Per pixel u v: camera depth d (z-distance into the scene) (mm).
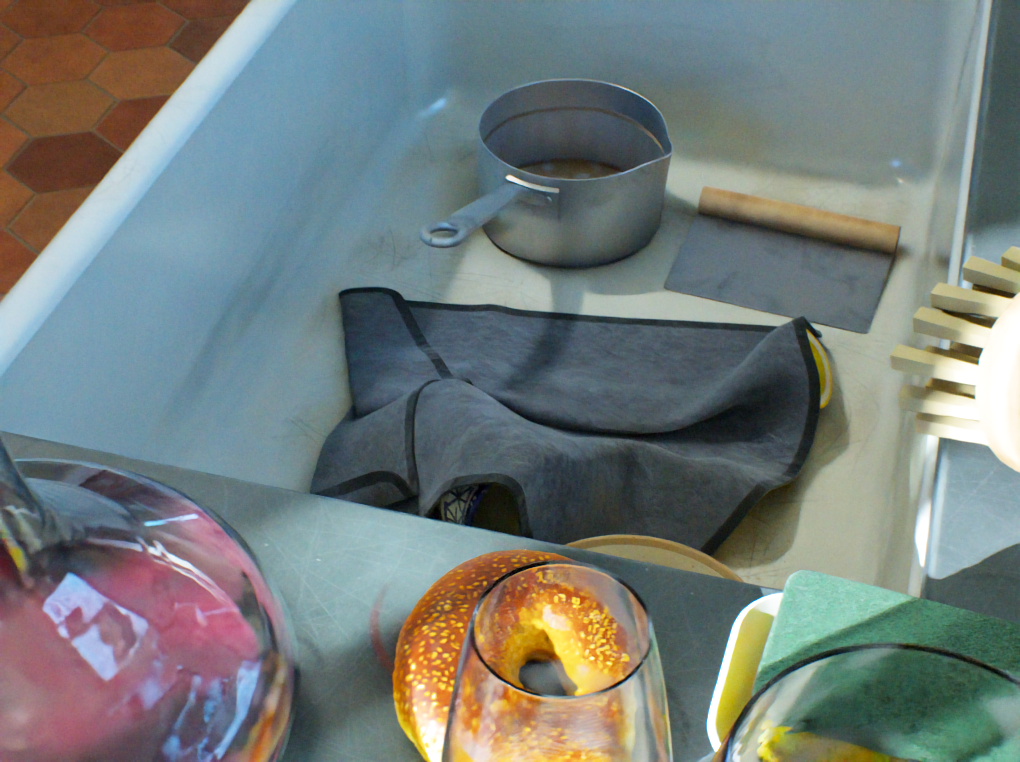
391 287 1216
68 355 869
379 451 1034
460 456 969
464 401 1012
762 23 1279
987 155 882
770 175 1328
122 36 2846
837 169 1325
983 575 653
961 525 674
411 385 1102
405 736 592
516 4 1326
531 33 1338
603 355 1154
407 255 1246
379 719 598
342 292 1201
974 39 1124
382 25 1272
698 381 1132
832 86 1295
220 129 1011
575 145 1325
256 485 689
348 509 678
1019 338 406
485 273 1229
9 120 2644
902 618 573
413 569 654
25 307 833
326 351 1159
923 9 1237
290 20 1091
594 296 1209
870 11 1250
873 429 1097
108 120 2641
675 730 595
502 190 1144
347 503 681
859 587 584
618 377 1134
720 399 1078
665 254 1249
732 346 1162
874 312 1192
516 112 1291
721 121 1339
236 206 1053
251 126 1056
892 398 1111
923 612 575
